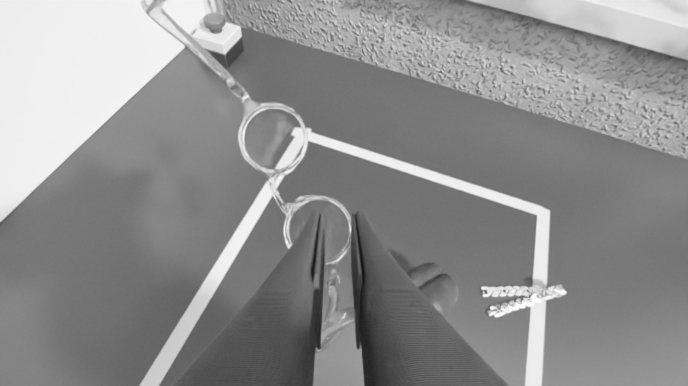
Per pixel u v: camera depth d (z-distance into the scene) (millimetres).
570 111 829
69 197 506
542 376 421
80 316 418
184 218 502
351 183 559
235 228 499
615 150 649
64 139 528
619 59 705
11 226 474
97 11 509
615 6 601
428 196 556
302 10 867
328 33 892
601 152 643
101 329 412
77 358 393
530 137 649
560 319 462
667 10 597
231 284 455
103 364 392
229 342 57
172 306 433
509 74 811
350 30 865
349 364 413
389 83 703
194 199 520
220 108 628
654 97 737
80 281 441
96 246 468
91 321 416
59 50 475
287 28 922
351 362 414
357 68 722
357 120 638
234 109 630
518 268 499
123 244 473
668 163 641
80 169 534
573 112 829
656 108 753
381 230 516
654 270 514
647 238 545
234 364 53
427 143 620
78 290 435
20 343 397
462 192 566
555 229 541
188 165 554
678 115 748
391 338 59
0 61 412
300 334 62
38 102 472
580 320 463
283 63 712
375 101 670
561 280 494
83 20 493
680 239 548
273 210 520
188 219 501
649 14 594
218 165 558
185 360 401
